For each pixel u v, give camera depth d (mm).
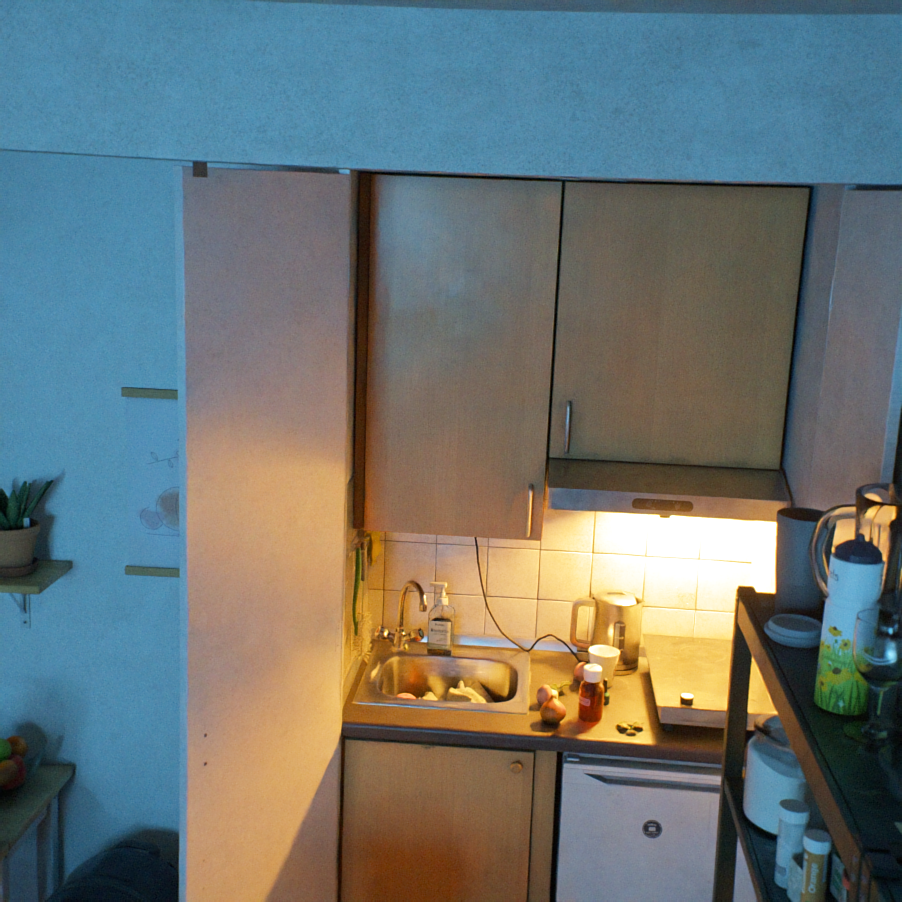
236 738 2721
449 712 3180
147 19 2164
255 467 2637
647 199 3018
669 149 2143
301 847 3009
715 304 3060
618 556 3564
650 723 3169
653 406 3126
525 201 3040
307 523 2832
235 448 2571
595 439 3155
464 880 3190
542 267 3072
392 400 3174
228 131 2194
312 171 2798
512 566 3595
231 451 2561
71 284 2897
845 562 1504
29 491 2919
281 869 2949
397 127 2170
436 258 3087
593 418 3144
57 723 3142
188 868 2646
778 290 3041
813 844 1603
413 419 3180
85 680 3112
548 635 3573
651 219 3027
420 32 2133
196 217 2376
